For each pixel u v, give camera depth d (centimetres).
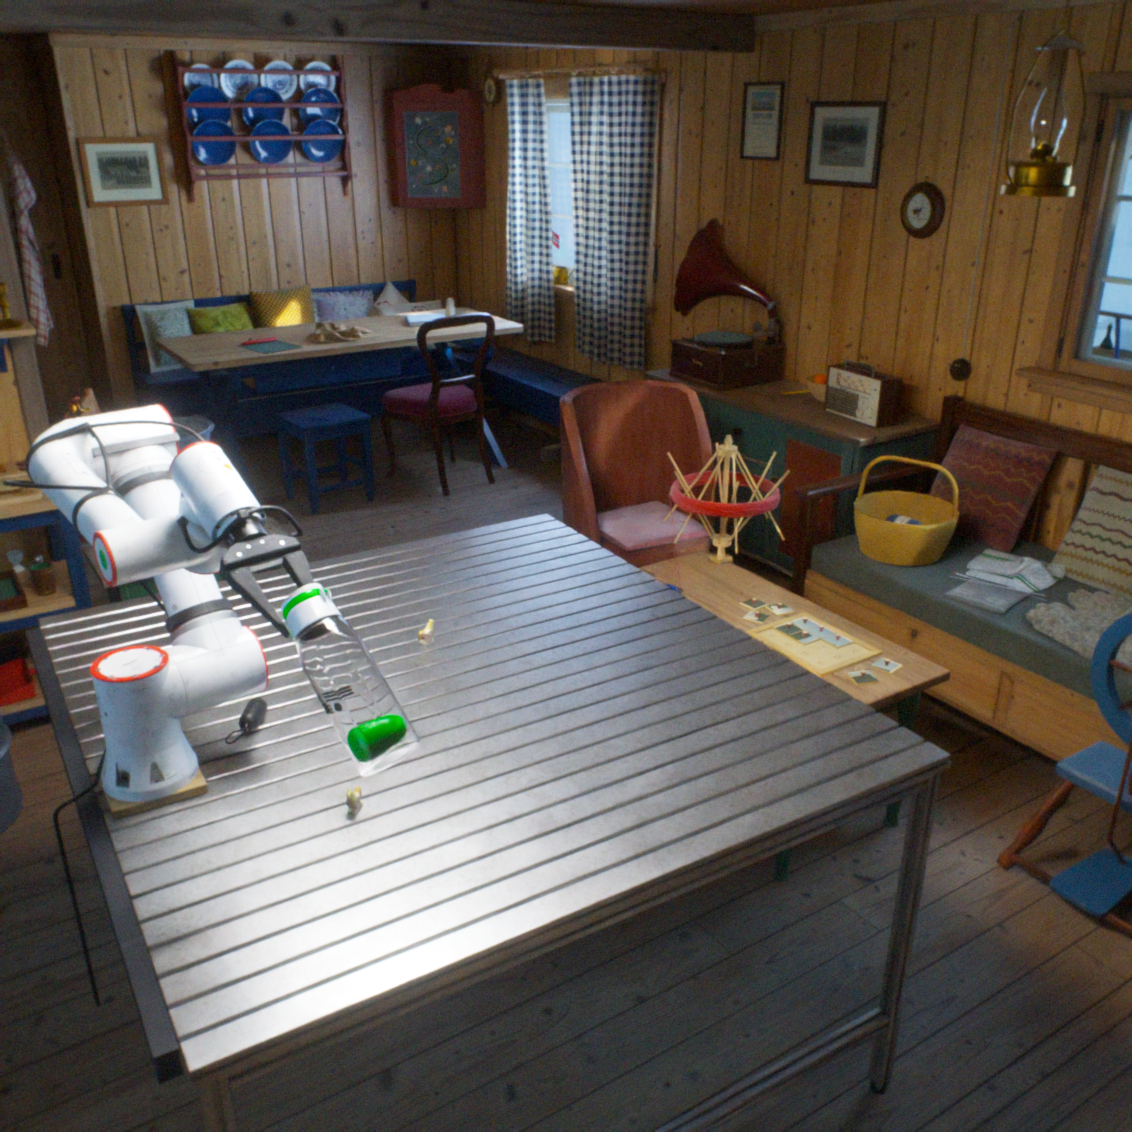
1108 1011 237.6
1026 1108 214.5
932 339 409.0
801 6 409.9
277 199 640.3
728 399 444.9
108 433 177.5
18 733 343.3
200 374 561.1
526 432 664.5
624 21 414.7
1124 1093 217.8
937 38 379.3
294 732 192.7
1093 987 244.1
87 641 226.2
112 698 165.0
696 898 271.6
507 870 157.8
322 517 525.6
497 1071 222.7
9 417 344.2
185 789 173.6
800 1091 218.2
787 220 458.2
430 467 599.3
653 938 258.5
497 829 166.8
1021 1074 222.1
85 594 333.3
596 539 371.5
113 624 233.8
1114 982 245.5
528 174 590.3
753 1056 226.3
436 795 175.3
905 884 198.0
